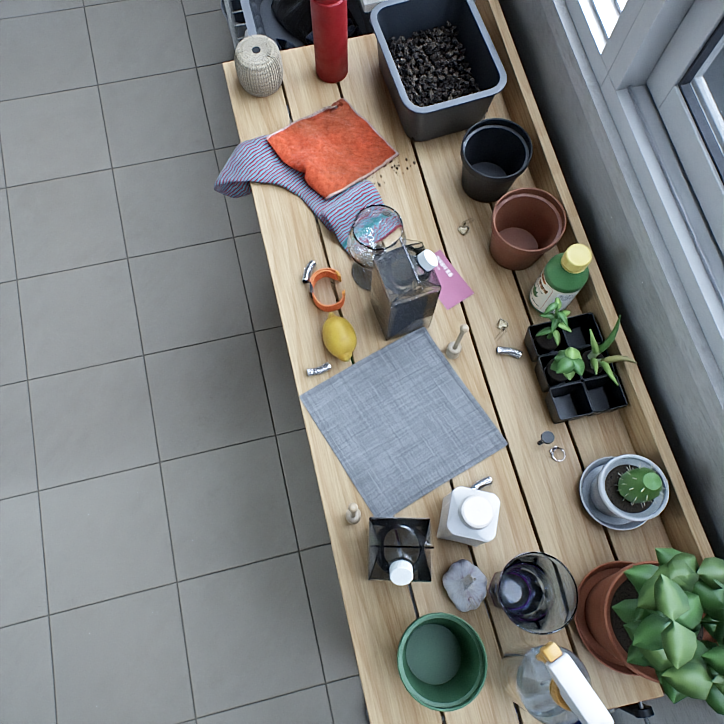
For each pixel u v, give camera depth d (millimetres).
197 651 1646
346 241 1080
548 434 943
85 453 1793
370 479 970
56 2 2244
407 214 1104
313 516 1739
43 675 1634
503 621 914
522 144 1053
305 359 1028
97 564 1708
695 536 879
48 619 1671
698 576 724
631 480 854
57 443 1802
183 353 1877
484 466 977
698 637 811
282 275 1072
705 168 834
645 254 905
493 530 834
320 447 987
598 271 994
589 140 985
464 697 815
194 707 1612
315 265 1069
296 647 1647
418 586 928
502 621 914
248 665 1636
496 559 938
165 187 2038
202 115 2115
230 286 1939
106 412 1827
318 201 1103
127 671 1634
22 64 2171
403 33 1164
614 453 983
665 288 877
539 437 990
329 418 998
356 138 1140
